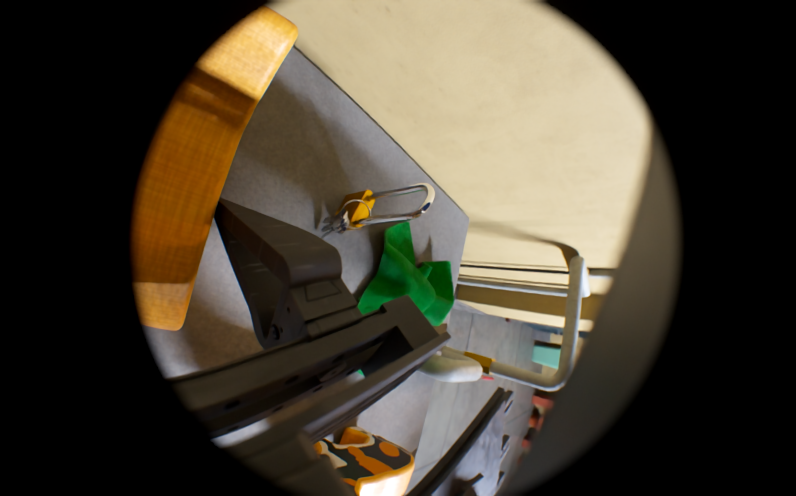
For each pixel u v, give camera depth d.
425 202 0.167
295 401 0.077
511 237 0.511
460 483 0.356
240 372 0.050
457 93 0.227
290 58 0.199
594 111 0.197
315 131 0.222
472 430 0.448
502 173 0.324
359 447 0.206
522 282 0.840
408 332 0.085
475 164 0.322
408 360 0.062
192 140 0.087
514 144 0.269
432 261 0.346
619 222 0.342
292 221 0.208
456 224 0.414
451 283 0.337
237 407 0.051
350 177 0.252
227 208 0.097
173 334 0.141
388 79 0.231
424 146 0.315
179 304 0.091
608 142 0.222
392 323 0.085
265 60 0.085
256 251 0.083
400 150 0.309
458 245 0.419
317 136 0.223
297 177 0.210
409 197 0.322
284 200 0.202
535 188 0.333
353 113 0.254
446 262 0.345
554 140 0.245
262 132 0.186
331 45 0.207
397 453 0.220
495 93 0.215
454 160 0.326
